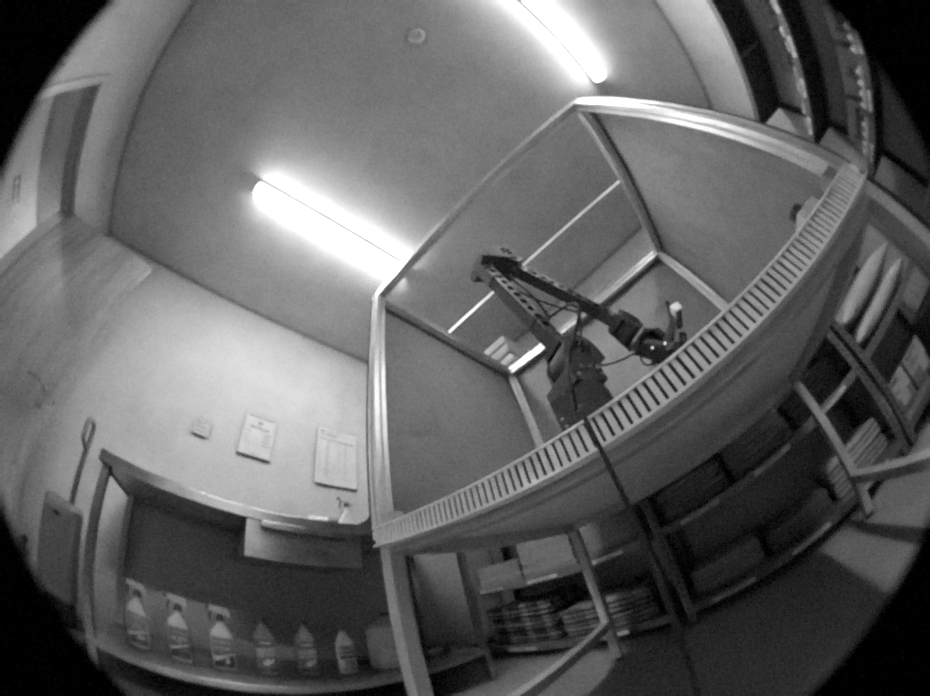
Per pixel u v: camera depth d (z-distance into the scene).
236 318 1.815
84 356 0.668
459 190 1.771
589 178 1.850
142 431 0.853
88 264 0.620
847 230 0.143
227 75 0.821
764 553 0.588
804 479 0.726
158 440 0.912
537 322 0.579
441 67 1.190
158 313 1.265
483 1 0.895
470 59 1.177
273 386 1.747
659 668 0.386
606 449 0.311
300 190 1.507
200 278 1.641
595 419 0.326
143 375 1.004
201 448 1.105
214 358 1.492
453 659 0.765
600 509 0.976
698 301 1.144
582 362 0.469
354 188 1.602
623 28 1.012
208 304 1.663
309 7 0.704
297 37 0.830
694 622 0.568
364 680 0.512
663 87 1.334
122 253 0.858
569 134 1.599
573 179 1.841
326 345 2.393
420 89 1.267
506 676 0.752
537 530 0.894
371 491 0.625
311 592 1.008
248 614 0.690
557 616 1.049
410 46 1.060
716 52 0.839
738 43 0.521
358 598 1.145
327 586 1.093
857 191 0.104
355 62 1.058
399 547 0.492
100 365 0.759
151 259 1.357
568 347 0.493
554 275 2.417
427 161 1.594
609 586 1.269
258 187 1.355
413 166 1.597
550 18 0.965
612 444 0.304
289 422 1.672
